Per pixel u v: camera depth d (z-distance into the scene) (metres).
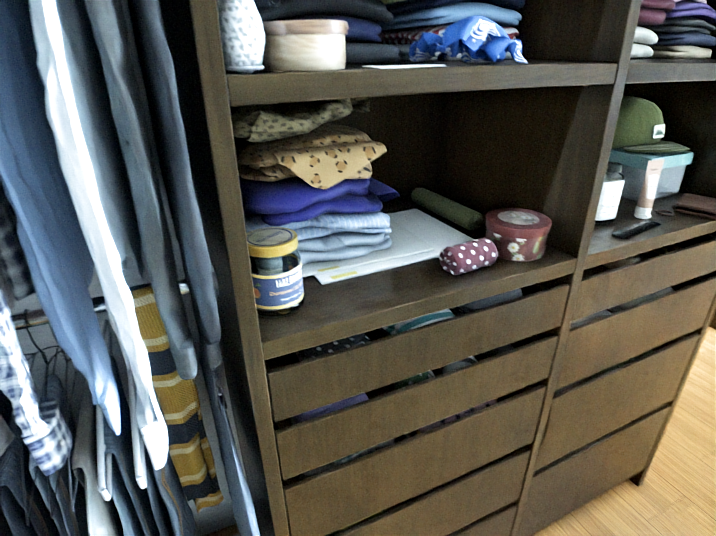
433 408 0.793
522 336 0.818
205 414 1.145
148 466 0.726
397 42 0.829
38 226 0.416
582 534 1.299
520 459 1.008
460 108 1.002
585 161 0.736
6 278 0.427
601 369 0.999
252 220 0.729
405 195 1.123
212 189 0.522
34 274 0.407
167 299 0.470
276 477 0.694
